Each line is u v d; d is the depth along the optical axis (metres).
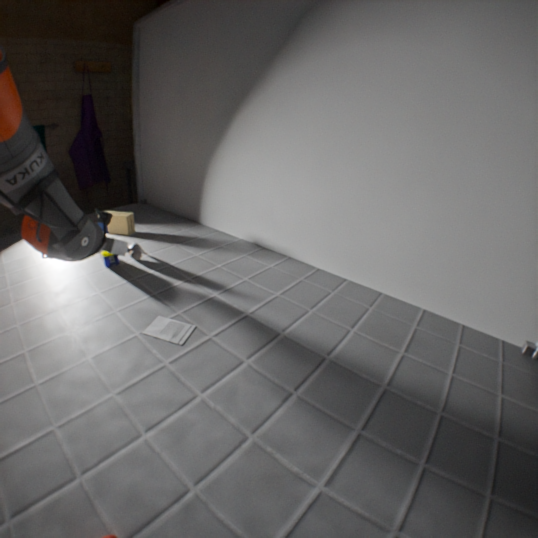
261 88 0.837
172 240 1.065
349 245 0.824
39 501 0.238
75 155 2.033
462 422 0.398
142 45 1.165
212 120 1.019
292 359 0.548
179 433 0.380
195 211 1.259
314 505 0.293
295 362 0.541
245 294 0.756
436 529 0.246
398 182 0.674
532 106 0.417
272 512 0.284
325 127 0.751
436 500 0.283
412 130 0.607
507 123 0.464
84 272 0.796
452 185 0.589
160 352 0.536
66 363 0.469
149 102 1.255
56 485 0.265
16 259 0.833
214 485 0.312
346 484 0.319
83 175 2.095
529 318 0.540
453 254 0.635
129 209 1.428
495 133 0.488
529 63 0.388
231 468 0.338
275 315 0.680
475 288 0.618
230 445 0.372
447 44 0.480
